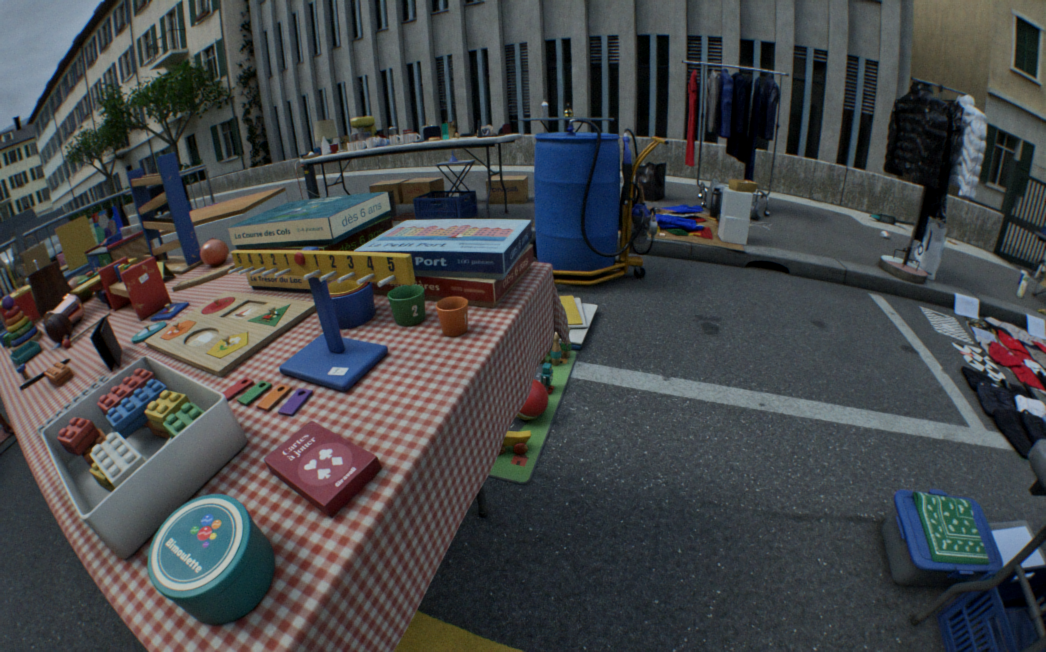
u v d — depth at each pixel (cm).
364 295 55.5
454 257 56.6
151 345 55.4
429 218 352.8
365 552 28.0
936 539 66.4
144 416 34.0
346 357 47.5
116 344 54.0
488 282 56.6
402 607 33.7
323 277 38.0
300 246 62.8
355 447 33.7
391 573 31.8
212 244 90.7
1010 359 138.2
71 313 68.4
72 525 24.9
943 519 70.3
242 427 38.7
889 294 229.2
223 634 19.9
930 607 56.4
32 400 43.3
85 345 60.4
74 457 32.0
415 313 55.0
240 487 31.6
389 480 32.7
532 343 66.9
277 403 42.2
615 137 200.7
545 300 71.7
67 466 30.6
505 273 57.6
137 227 111.3
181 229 90.3
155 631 18.8
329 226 59.2
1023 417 98.4
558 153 202.2
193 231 94.2
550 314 75.9
